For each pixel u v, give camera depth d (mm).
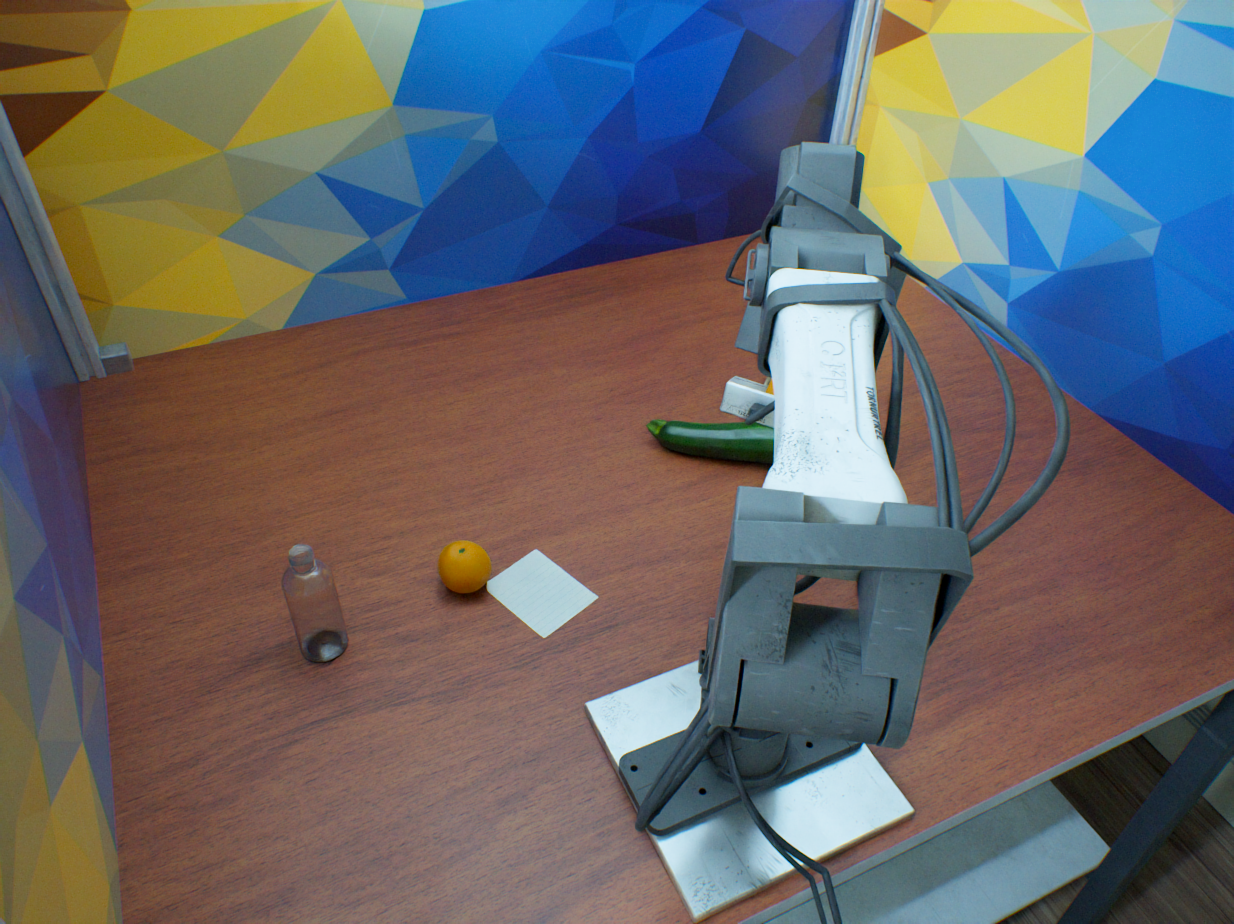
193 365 1177
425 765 773
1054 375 1213
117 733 786
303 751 779
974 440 1122
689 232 1443
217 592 903
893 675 421
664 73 1265
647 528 989
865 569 387
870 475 430
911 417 1151
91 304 1122
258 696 817
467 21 1114
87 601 846
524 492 1024
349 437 1084
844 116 1408
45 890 537
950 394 1190
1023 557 978
